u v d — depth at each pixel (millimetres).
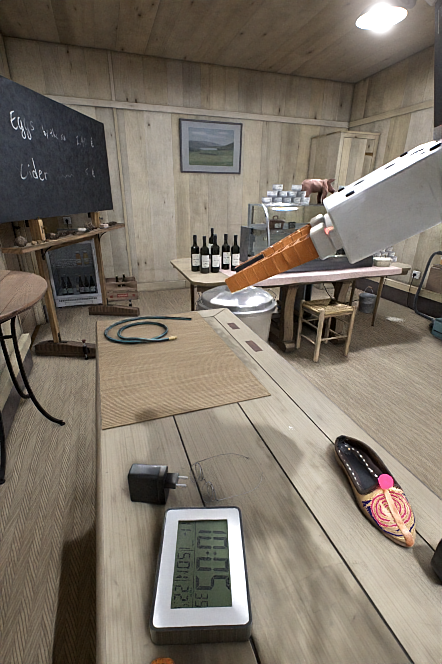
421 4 2902
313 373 2701
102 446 772
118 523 593
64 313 3959
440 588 500
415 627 455
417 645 437
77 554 1336
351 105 4829
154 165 4288
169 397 950
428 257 3980
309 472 706
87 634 1095
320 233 236
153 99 4013
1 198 2127
